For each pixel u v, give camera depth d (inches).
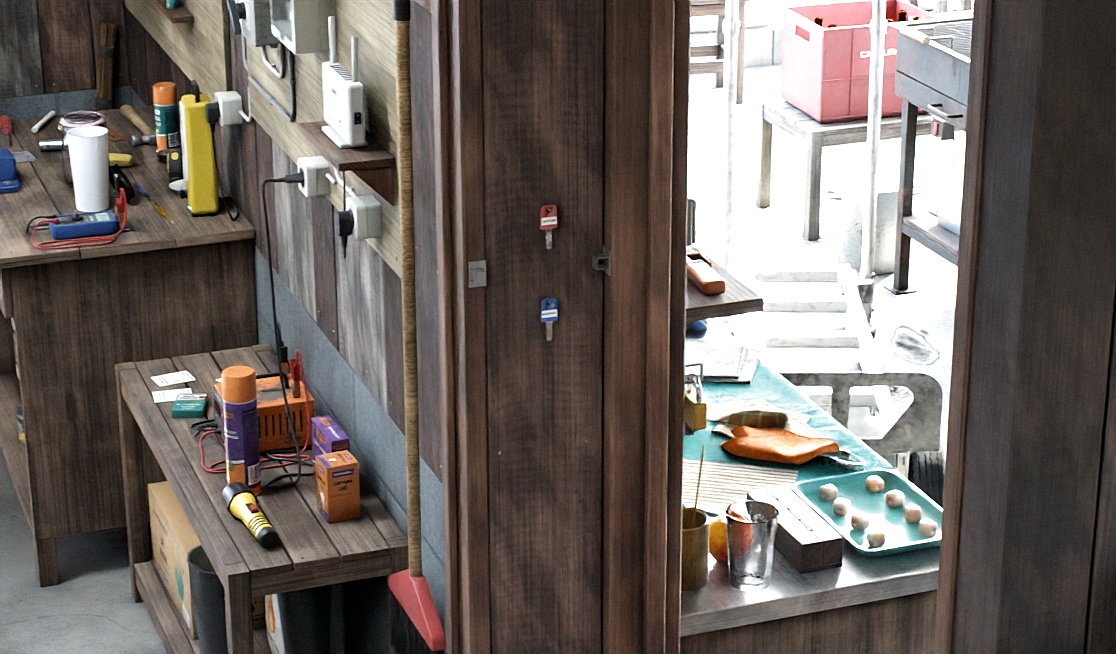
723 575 142.83
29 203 212.61
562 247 124.56
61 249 200.98
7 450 226.17
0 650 201.02
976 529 91.33
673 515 130.97
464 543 129.31
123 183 210.09
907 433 210.85
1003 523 89.29
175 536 195.32
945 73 262.85
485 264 123.07
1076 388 88.10
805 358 261.37
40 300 202.54
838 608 143.27
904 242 278.55
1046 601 91.08
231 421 175.09
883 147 335.02
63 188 216.64
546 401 127.37
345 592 191.82
